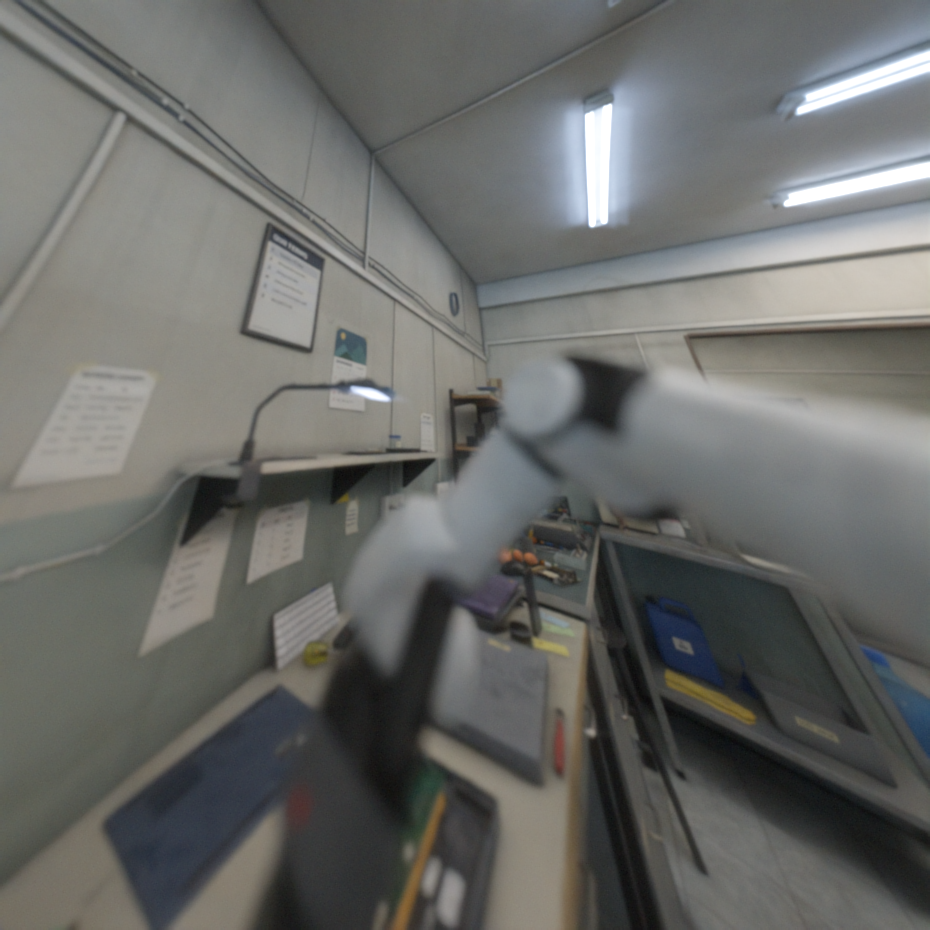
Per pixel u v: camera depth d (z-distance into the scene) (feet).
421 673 0.938
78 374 2.397
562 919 1.884
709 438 0.652
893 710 5.790
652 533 7.789
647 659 6.742
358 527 4.469
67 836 2.183
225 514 3.039
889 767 6.241
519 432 0.940
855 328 8.310
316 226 4.919
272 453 3.535
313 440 4.051
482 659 3.158
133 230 2.842
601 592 7.103
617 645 6.081
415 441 6.235
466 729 2.546
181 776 2.350
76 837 2.171
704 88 5.893
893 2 5.127
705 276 9.770
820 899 5.392
